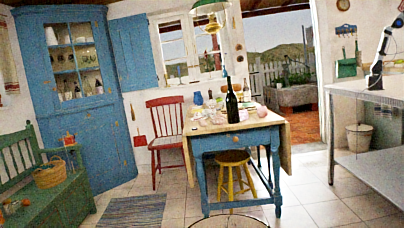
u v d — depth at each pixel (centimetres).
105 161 254.0
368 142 225.0
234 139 149.4
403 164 150.2
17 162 187.4
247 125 145.9
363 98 127.8
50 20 213.0
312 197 178.5
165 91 266.3
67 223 169.1
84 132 239.2
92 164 245.3
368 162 166.8
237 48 245.6
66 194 174.3
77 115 233.5
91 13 236.9
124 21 249.0
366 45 230.6
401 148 173.8
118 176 264.2
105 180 254.9
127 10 252.8
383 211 141.3
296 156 257.8
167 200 215.8
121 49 255.2
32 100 215.3
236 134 152.7
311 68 538.8
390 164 155.6
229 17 242.7
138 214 199.8
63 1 218.2
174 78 281.1
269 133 150.1
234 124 150.5
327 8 228.6
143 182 261.6
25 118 204.6
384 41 117.6
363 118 246.4
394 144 201.3
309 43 494.4
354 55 234.5
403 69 176.1
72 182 180.5
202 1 173.2
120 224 189.3
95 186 247.7
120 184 264.8
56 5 211.3
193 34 268.4
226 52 265.7
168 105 263.9
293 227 150.8
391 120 191.9
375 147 231.6
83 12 230.6
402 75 160.8
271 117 151.8
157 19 269.4
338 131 252.7
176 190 231.4
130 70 258.9
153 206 208.4
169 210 199.2
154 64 255.3
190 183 158.2
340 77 237.1
